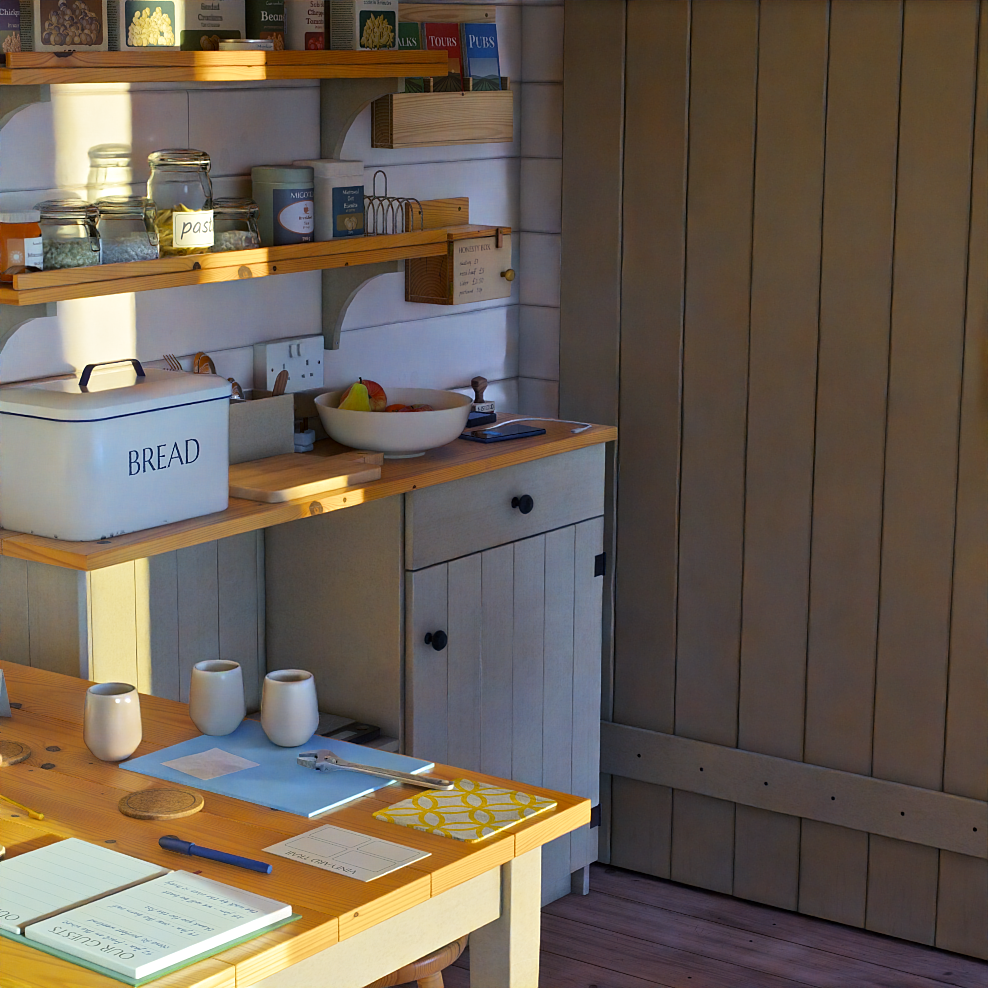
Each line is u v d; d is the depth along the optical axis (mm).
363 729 3846
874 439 4052
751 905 4355
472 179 4342
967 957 4118
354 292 3991
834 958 4110
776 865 4307
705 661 4330
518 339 4526
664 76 4184
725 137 4131
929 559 4026
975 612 3990
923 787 4102
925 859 4122
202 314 3789
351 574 3862
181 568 3805
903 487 4033
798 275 4088
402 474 3754
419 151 4202
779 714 4252
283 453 3827
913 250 3952
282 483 3568
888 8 3909
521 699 4102
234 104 3789
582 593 4222
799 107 4035
